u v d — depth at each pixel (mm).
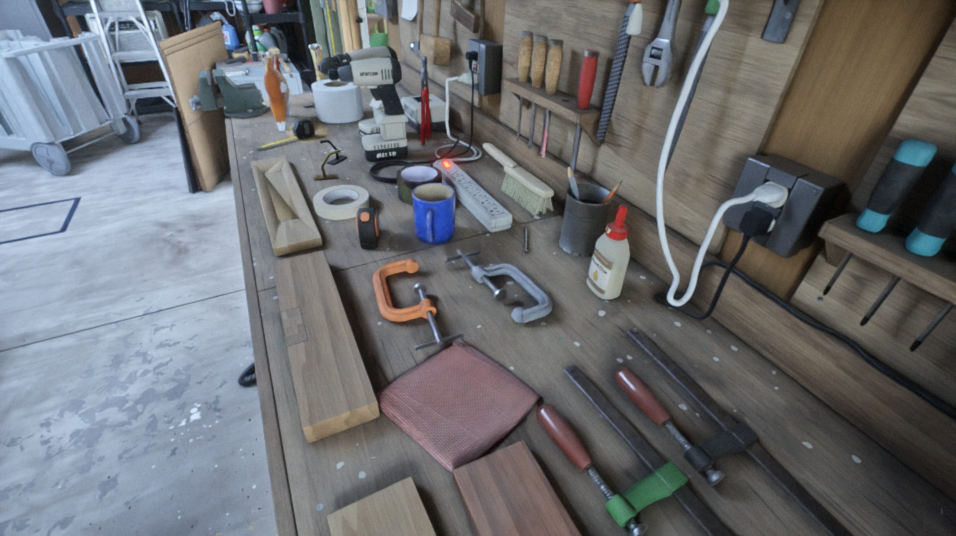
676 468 486
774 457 517
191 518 1272
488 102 1259
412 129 1396
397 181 992
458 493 475
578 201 783
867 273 515
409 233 897
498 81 1160
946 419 464
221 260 2305
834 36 492
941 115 421
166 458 1418
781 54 537
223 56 3049
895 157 428
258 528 1258
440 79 1493
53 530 1229
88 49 3103
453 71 1386
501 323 691
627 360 635
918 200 455
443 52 1289
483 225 930
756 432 544
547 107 888
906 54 441
